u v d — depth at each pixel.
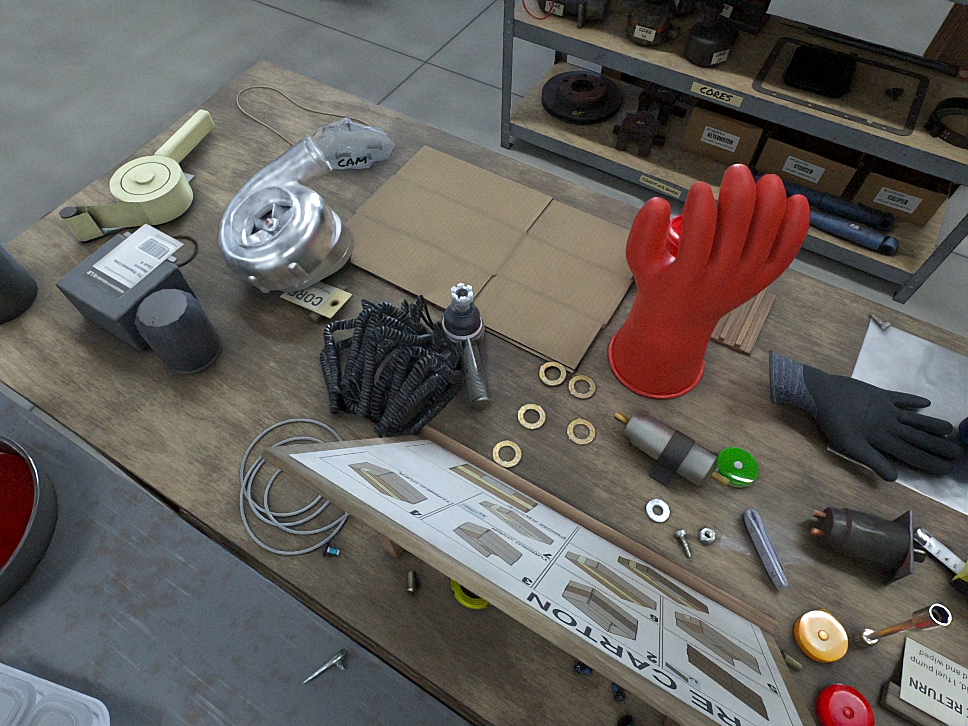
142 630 0.667
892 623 0.668
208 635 0.664
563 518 0.707
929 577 0.694
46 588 0.691
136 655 0.654
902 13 2.922
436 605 0.680
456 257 0.945
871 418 0.765
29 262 0.951
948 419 0.801
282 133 1.116
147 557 0.709
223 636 0.663
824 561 0.704
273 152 1.088
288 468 0.470
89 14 2.938
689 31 1.942
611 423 0.800
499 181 1.036
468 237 0.967
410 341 0.740
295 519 0.732
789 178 2.112
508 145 2.384
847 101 1.747
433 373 0.800
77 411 0.811
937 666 0.642
